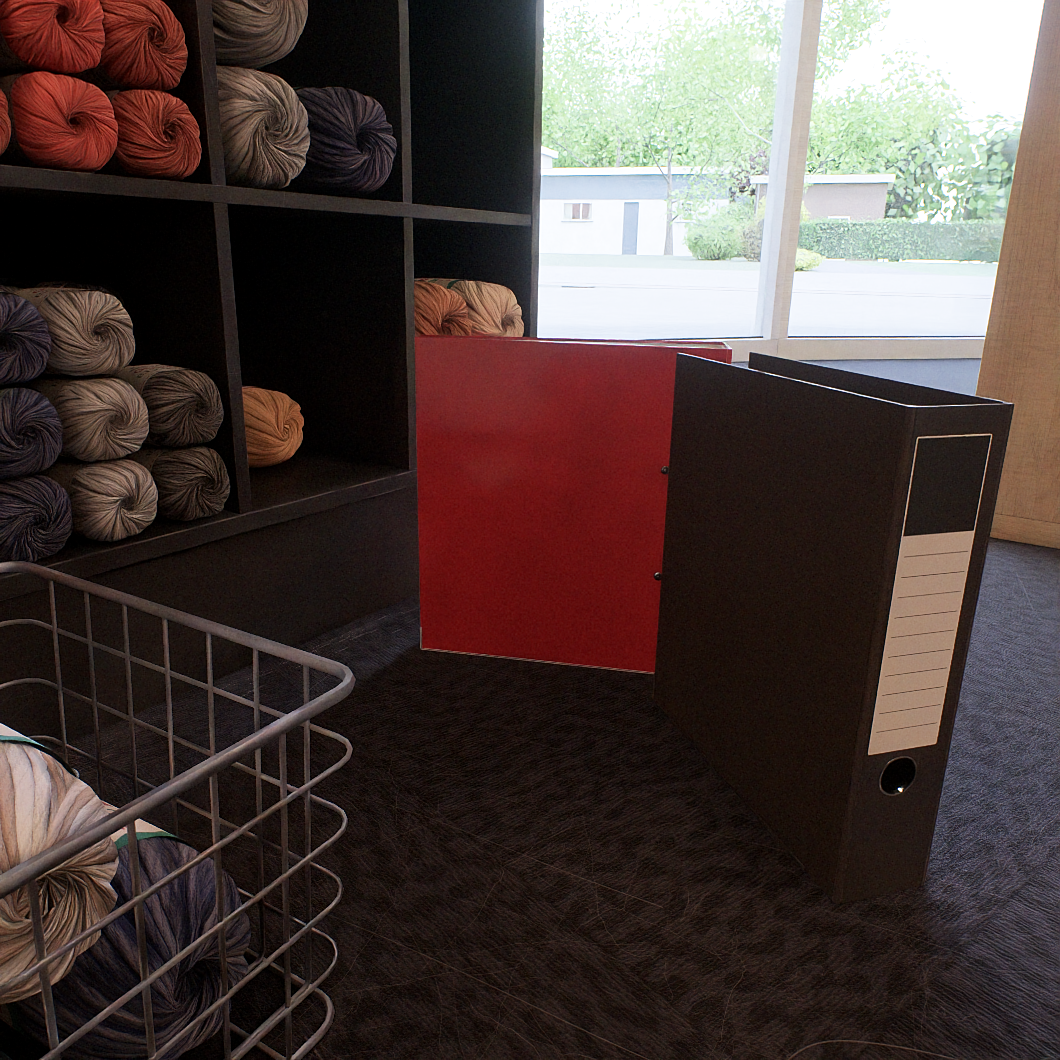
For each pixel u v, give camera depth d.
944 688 0.524
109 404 0.676
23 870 0.275
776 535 0.588
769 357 0.703
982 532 0.497
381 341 0.960
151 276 0.793
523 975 0.493
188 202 0.726
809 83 3.426
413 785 0.668
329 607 0.929
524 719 0.768
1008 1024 0.468
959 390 2.929
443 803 0.647
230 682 0.822
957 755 0.726
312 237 0.983
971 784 0.686
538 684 0.832
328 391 1.027
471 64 1.075
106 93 0.672
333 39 0.899
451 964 0.499
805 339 3.753
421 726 0.753
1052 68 1.145
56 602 0.683
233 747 0.346
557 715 0.776
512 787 0.668
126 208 0.791
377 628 0.949
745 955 0.511
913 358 3.929
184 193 0.698
